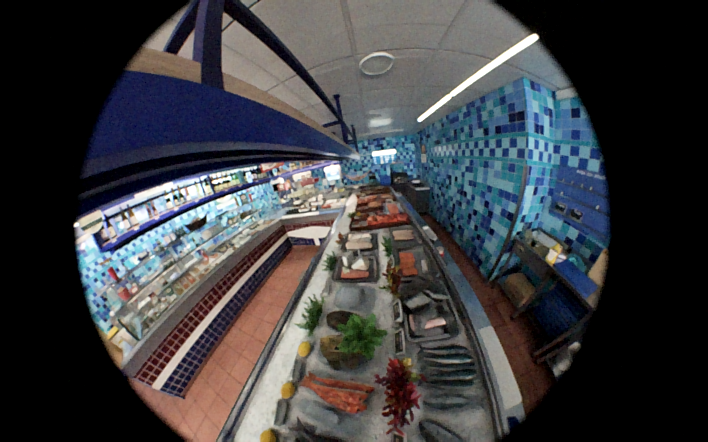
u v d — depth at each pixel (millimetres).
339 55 495
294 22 206
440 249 784
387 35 323
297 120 338
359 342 398
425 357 304
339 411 206
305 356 424
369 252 1073
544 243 488
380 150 4050
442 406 123
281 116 262
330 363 375
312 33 294
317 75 677
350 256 974
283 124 273
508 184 808
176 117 61
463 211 1803
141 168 82
